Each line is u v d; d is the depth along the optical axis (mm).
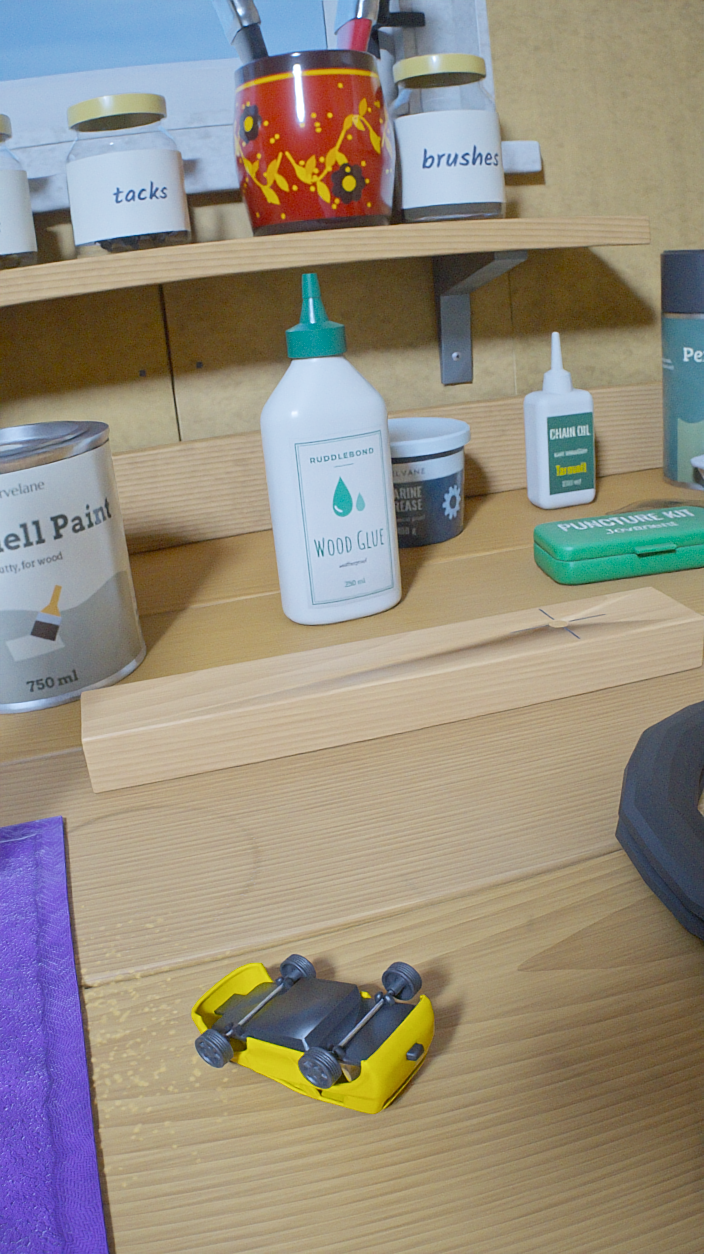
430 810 324
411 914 272
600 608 416
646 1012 224
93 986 257
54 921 278
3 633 414
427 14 650
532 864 289
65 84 620
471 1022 229
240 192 571
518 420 704
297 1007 215
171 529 658
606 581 517
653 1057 209
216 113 637
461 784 337
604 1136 190
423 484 589
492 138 568
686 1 655
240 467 658
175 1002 245
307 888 289
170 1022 238
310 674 380
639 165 692
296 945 264
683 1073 203
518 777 338
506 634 399
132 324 632
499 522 644
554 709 383
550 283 706
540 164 653
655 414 735
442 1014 233
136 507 646
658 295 734
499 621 413
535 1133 194
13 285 496
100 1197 183
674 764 300
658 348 750
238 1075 219
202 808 338
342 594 488
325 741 370
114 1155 197
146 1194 186
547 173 676
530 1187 180
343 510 473
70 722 414
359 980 248
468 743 365
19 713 428
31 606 413
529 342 717
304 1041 202
